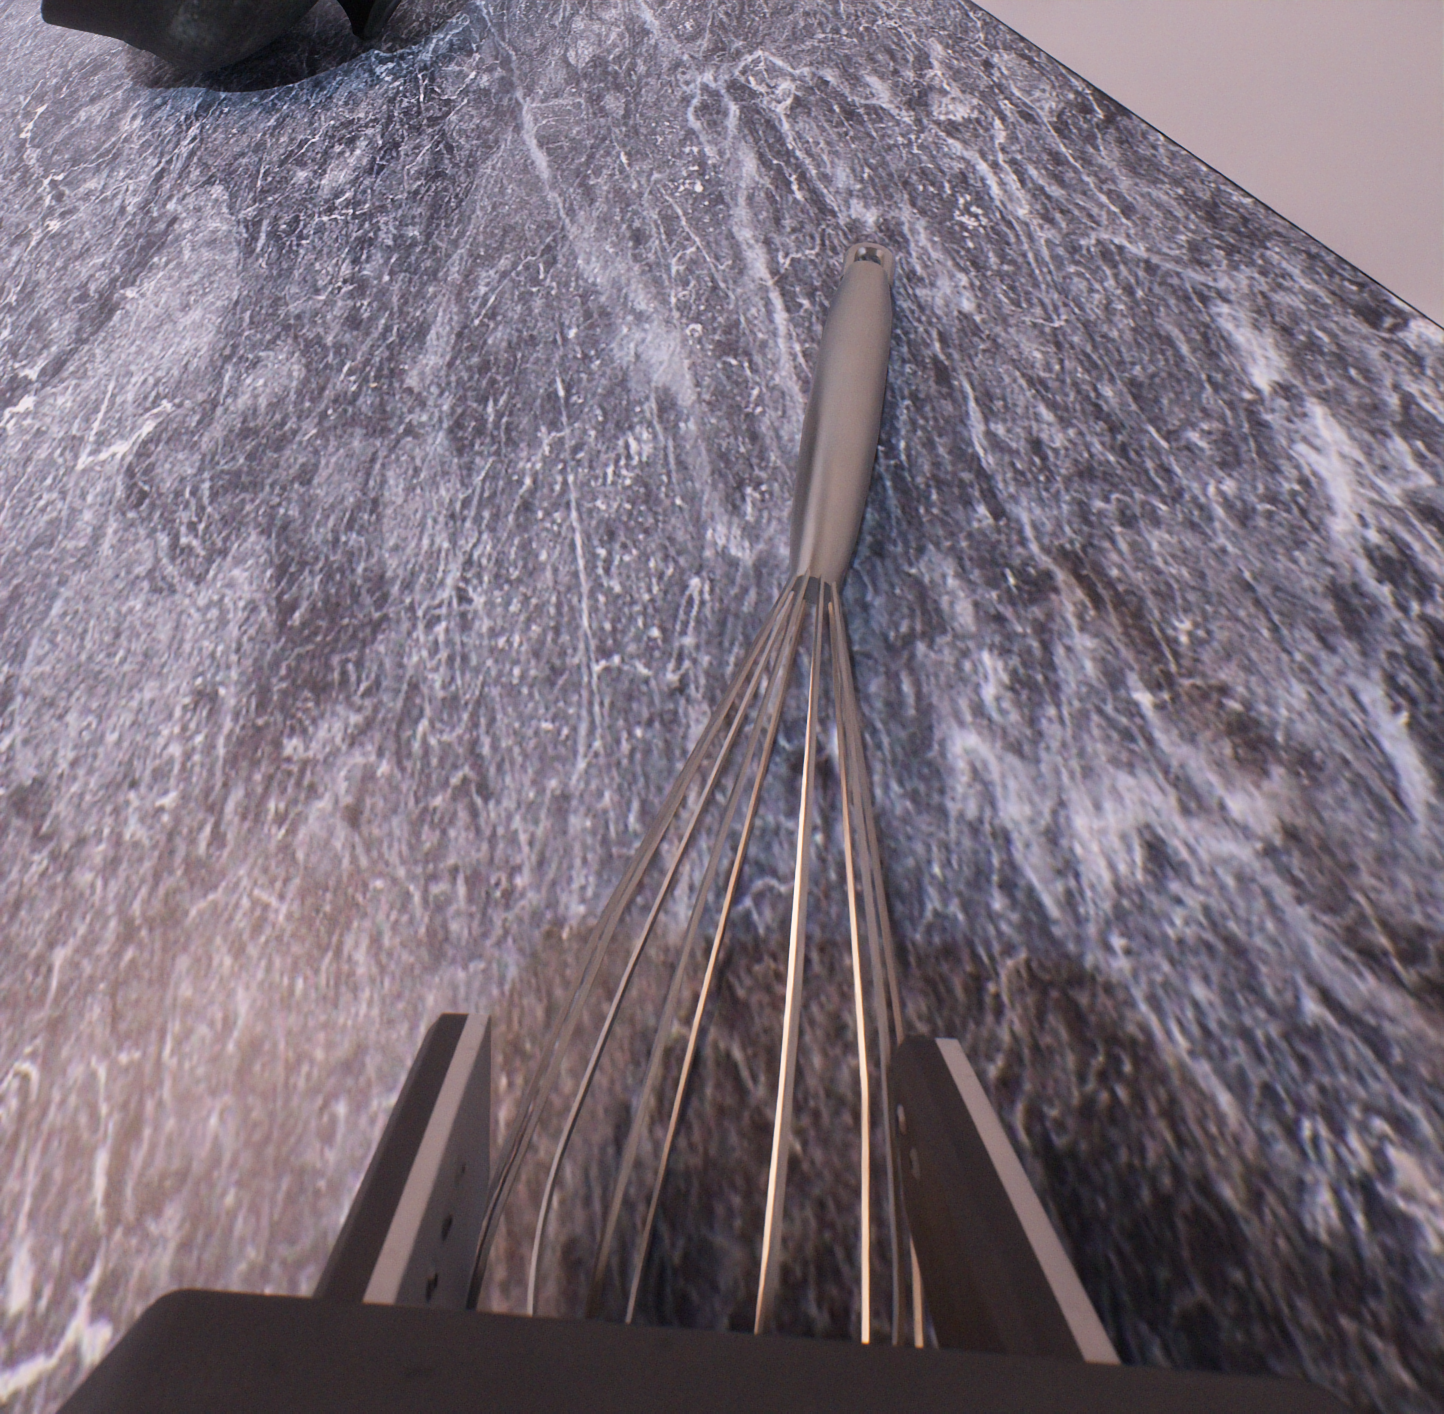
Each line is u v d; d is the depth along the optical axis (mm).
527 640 212
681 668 202
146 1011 168
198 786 197
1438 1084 140
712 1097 150
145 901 182
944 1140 103
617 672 203
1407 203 243
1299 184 273
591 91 390
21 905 184
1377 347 242
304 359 290
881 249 284
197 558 240
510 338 285
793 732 189
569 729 196
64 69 473
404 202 347
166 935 177
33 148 415
